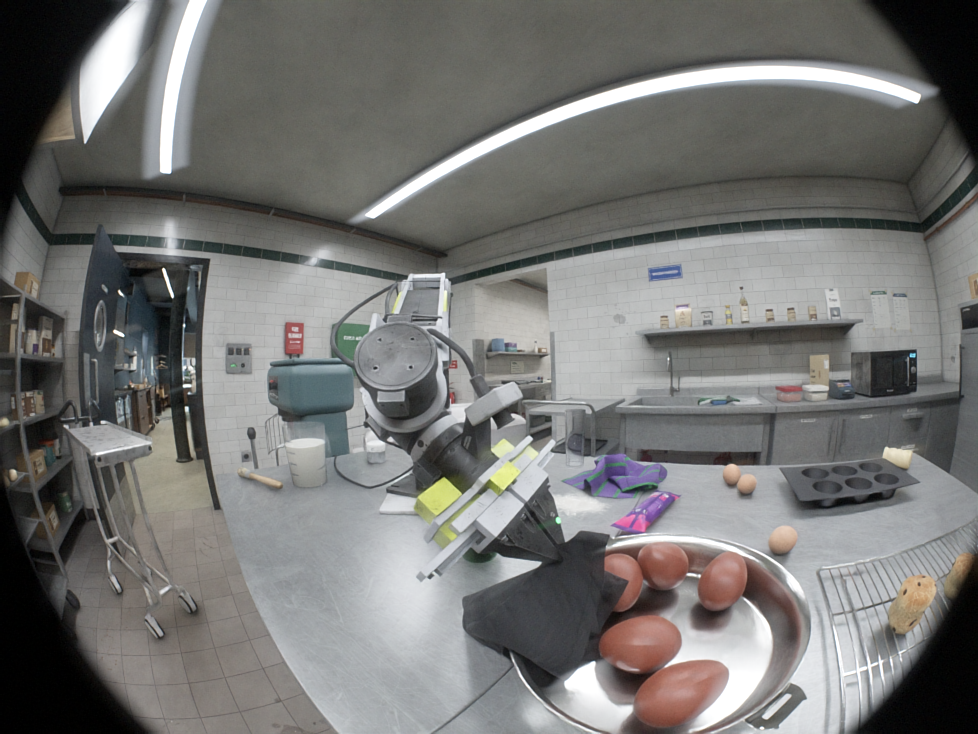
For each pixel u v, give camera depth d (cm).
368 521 50.5
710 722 7.6
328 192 218.5
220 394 190.3
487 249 350.1
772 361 182.3
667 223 231.5
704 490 55.1
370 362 20.7
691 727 8.0
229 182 159.2
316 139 149.3
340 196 229.2
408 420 23.8
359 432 303.7
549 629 19.2
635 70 106.6
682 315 209.1
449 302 50.2
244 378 209.8
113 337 106.9
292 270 247.1
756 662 11.6
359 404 306.3
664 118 140.8
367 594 29.9
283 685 49.5
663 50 87.4
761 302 186.9
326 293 278.1
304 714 39.8
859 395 110.0
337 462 85.4
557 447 239.9
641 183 225.1
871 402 89.4
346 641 20.9
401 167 202.7
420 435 27.4
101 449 39.9
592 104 133.2
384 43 88.4
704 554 29.0
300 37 67.6
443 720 12.9
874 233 107.8
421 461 25.2
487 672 19.1
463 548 20.8
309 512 50.4
